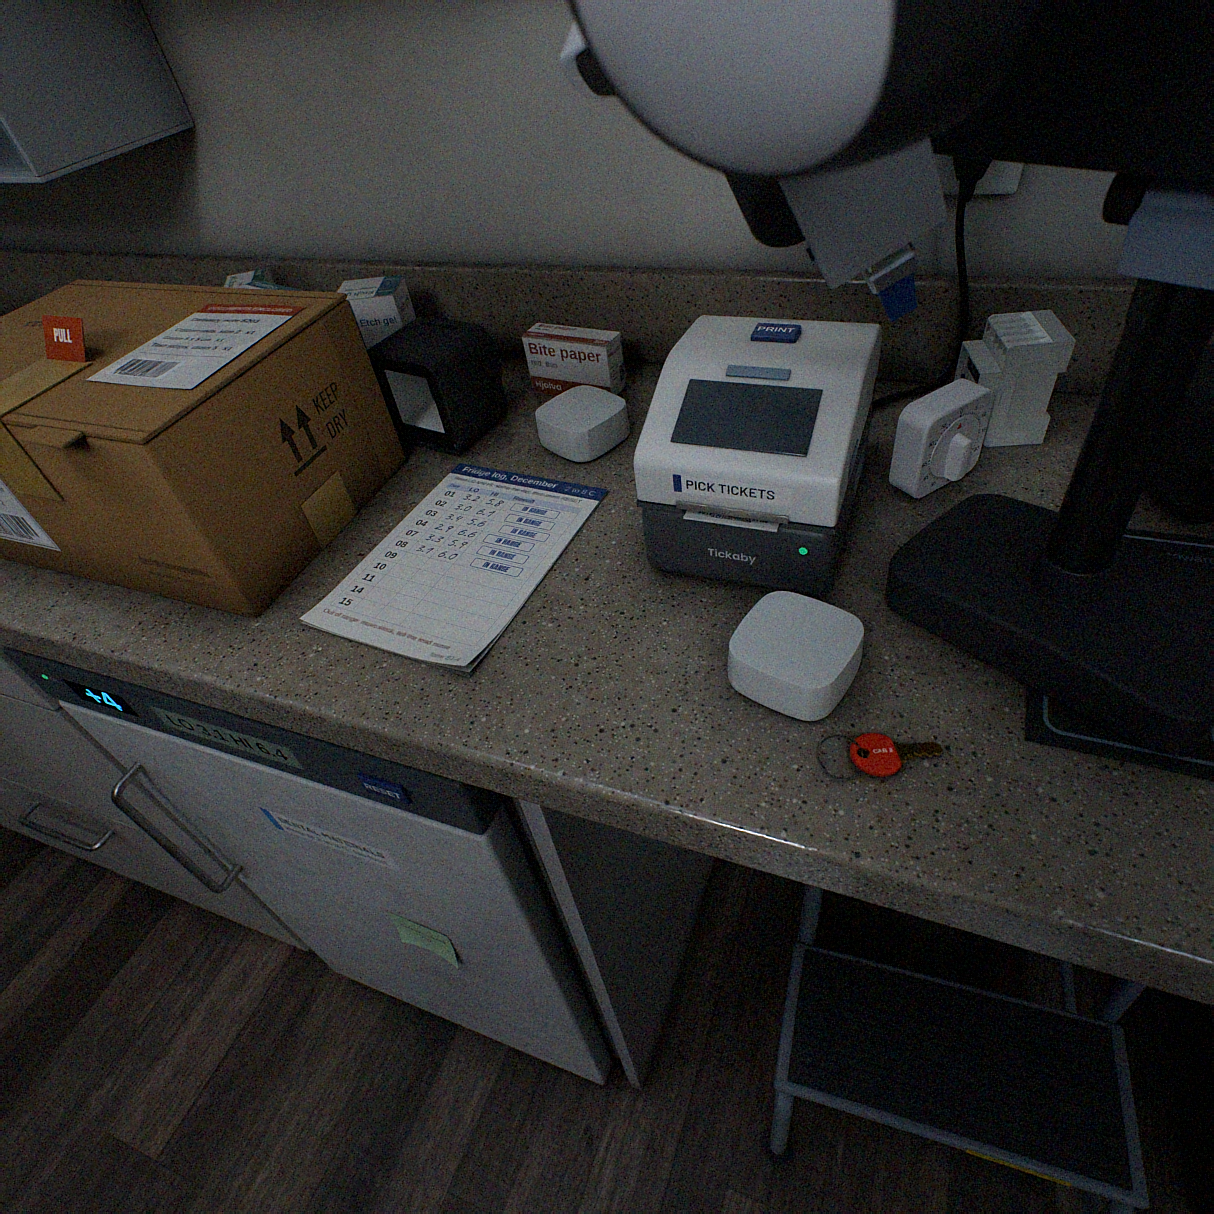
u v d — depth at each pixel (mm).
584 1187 1034
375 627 534
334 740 508
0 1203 1110
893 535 541
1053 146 301
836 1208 988
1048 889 353
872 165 285
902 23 124
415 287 808
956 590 444
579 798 433
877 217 307
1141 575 430
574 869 641
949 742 415
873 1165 1014
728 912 1277
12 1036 1277
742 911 1275
